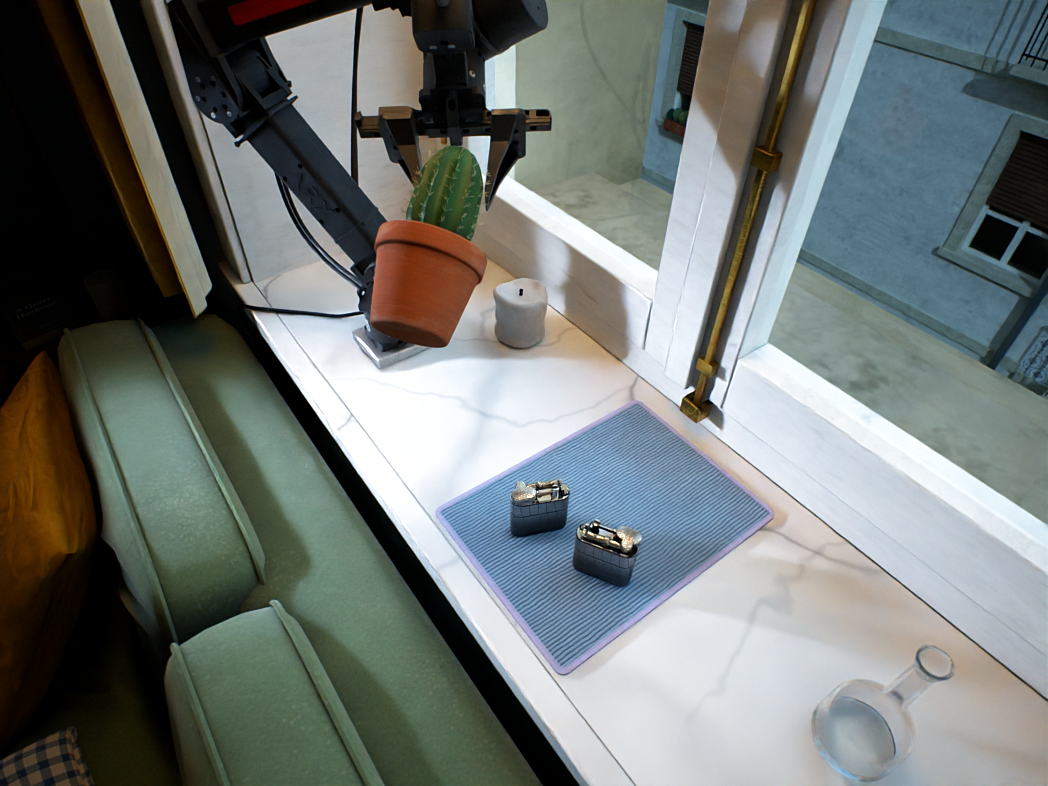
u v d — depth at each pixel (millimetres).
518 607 608
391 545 943
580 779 517
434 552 653
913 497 578
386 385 830
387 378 840
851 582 637
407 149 548
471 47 522
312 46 844
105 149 769
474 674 837
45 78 1665
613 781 505
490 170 546
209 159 853
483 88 572
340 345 886
